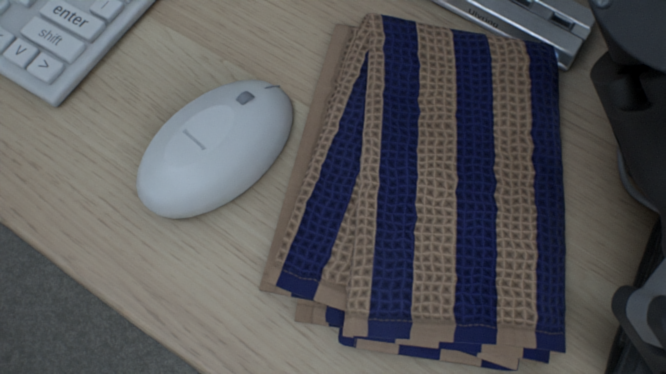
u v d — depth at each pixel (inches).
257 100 14.96
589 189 15.40
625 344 13.08
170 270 14.38
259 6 17.53
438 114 15.19
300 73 16.63
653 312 8.04
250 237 14.74
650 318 8.08
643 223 15.04
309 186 14.68
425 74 15.65
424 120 15.11
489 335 13.04
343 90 15.75
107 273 14.31
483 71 15.68
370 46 15.77
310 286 13.77
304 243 14.16
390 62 15.68
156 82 16.45
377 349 13.45
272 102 15.19
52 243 14.58
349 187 14.64
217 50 16.89
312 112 15.96
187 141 14.27
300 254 14.06
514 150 14.81
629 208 15.20
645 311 8.16
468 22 17.44
